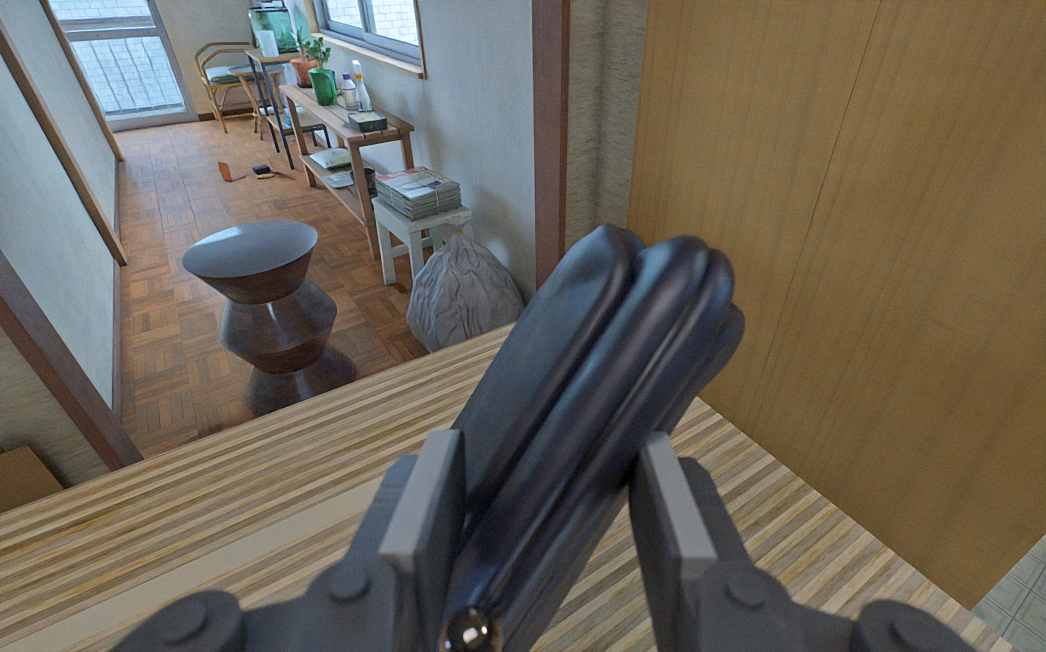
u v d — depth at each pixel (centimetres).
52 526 42.6
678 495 8.7
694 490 9.5
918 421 79.2
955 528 79.9
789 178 83.5
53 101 236.7
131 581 38.7
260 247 139.5
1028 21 55.2
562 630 35.6
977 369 70.2
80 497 44.9
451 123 191.3
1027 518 71.1
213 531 42.1
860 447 89.0
